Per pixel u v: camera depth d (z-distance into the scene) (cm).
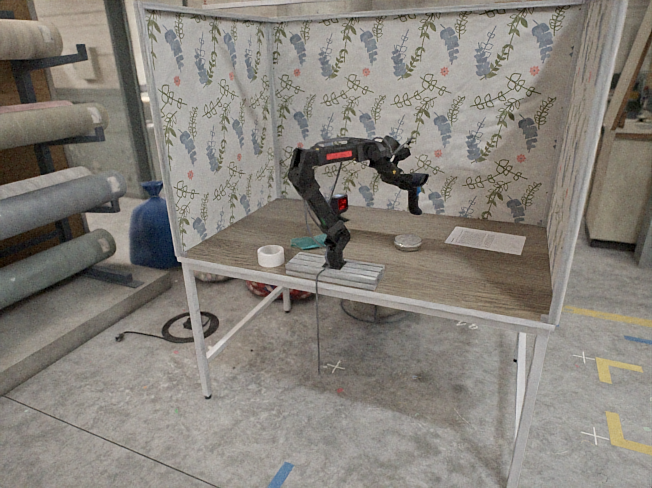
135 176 499.0
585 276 312.4
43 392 214.7
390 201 226.2
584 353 233.3
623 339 243.8
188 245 185.0
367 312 268.1
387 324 262.3
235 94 201.0
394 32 196.1
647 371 219.3
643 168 321.4
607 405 198.9
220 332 258.4
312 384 215.8
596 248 356.0
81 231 324.7
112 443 185.2
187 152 176.7
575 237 117.8
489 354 234.3
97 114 261.3
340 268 155.3
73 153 526.6
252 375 222.9
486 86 189.7
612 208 338.9
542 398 203.8
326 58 212.0
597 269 322.0
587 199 387.9
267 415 197.8
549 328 129.7
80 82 480.8
